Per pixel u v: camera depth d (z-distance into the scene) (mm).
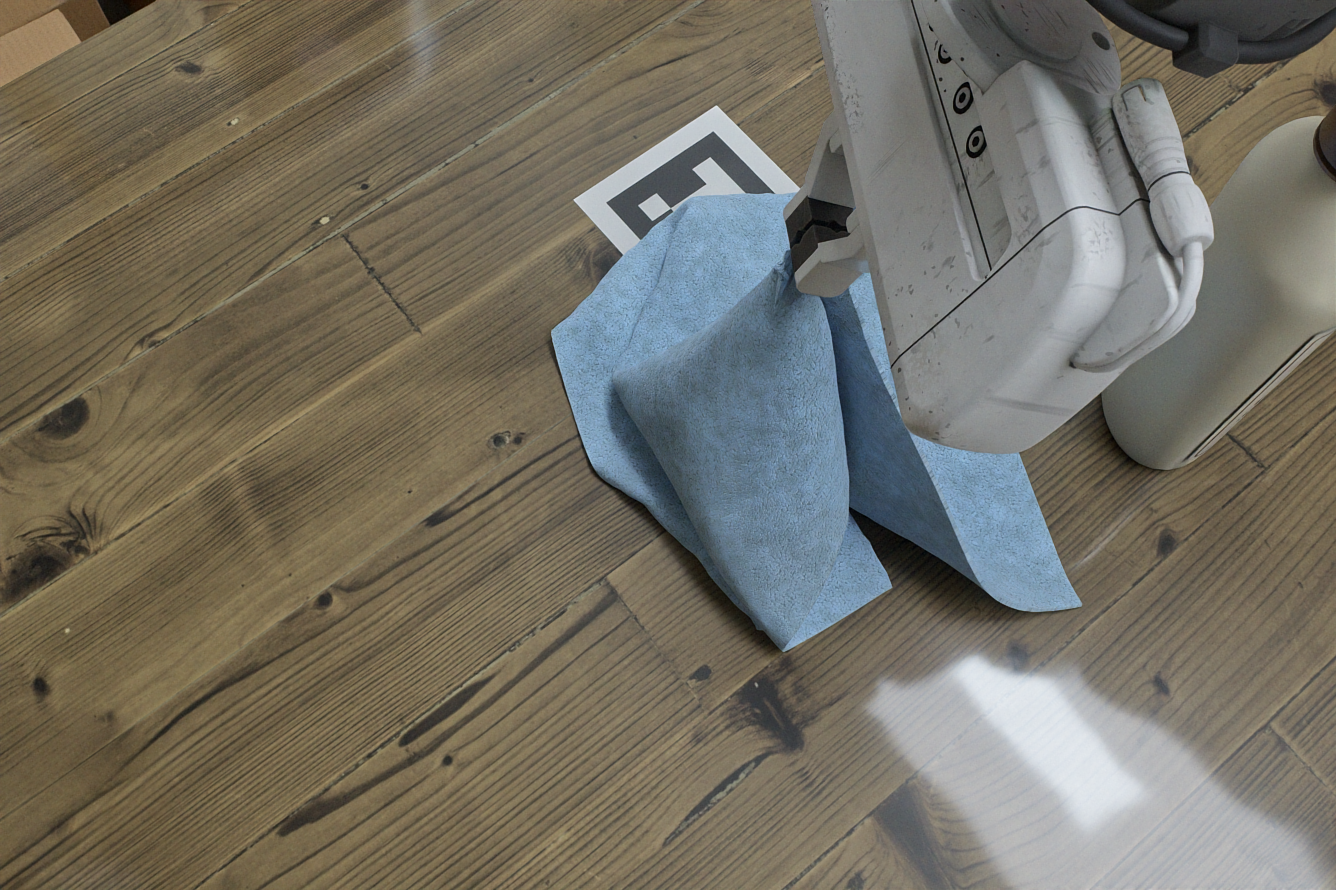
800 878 458
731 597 495
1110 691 485
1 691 489
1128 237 270
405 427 533
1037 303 274
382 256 567
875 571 498
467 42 617
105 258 568
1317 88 601
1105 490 518
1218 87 602
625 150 590
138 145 593
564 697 486
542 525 514
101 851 464
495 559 509
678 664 490
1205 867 458
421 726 482
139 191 583
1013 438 310
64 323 555
